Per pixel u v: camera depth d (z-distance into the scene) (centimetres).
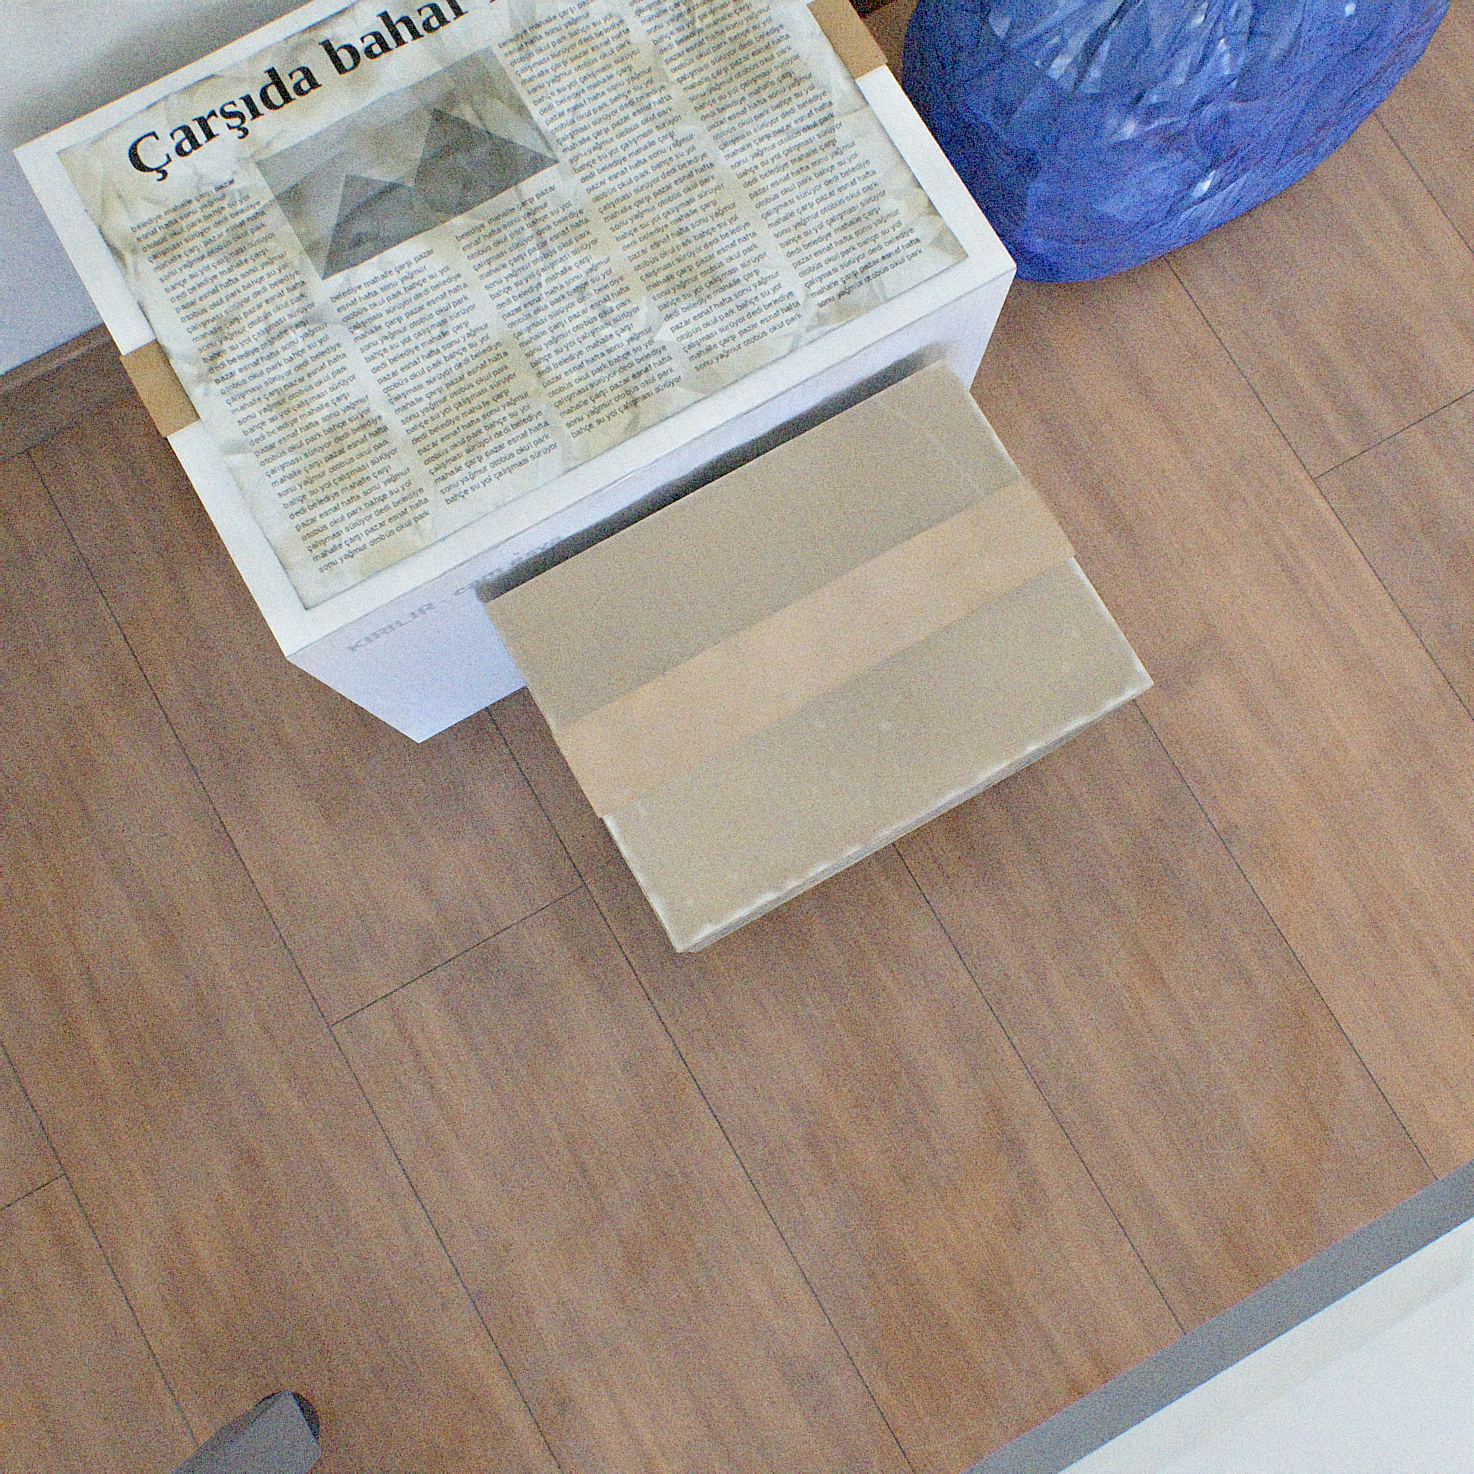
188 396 71.0
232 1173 92.9
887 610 73.3
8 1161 93.1
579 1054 93.9
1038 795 96.4
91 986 94.8
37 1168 93.0
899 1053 93.8
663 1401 90.6
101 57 74.1
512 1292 91.7
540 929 95.2
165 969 95.0
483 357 71.0
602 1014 94.3
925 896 95.4
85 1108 93.6
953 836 96.0
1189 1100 93.3
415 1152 93.0
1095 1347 91.0
